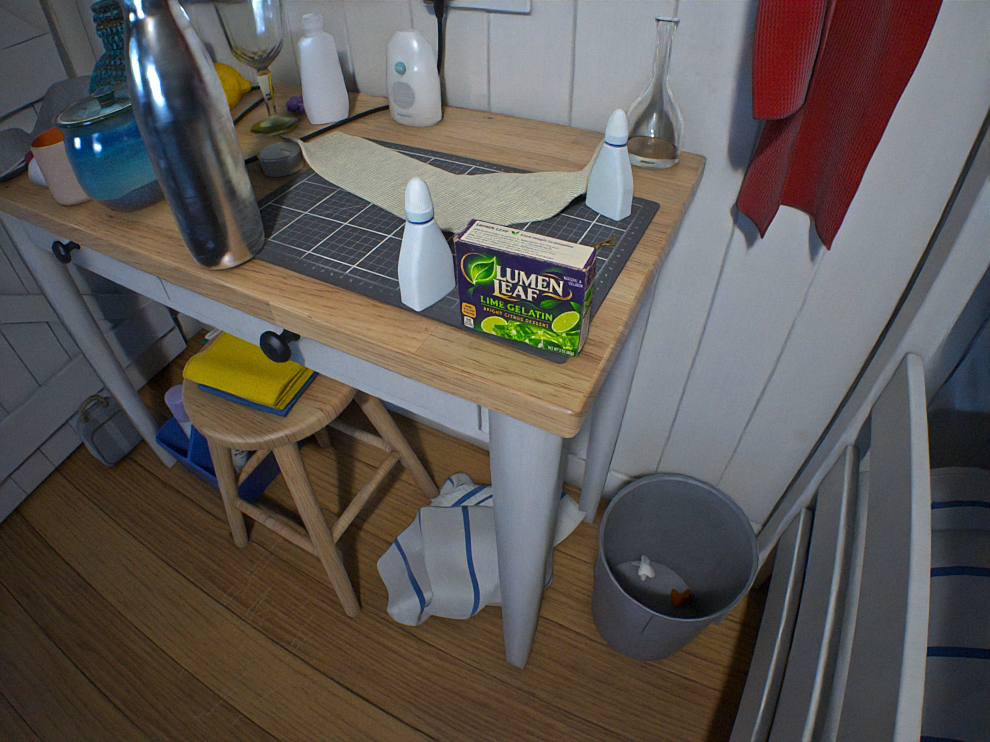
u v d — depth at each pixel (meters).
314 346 0.515
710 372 0.819
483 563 0.935
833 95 0.488
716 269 0.706
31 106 0.886
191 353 1.472
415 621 0.913
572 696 0.872
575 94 0.640
